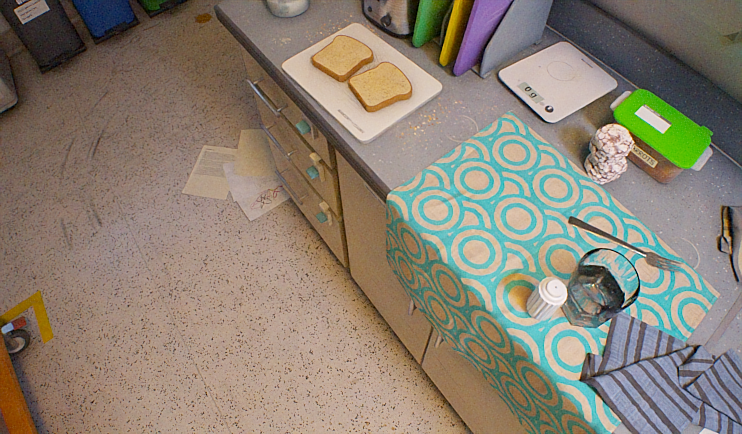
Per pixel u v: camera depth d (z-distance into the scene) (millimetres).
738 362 598
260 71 1165
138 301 1670
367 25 1042
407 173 807
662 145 729
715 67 762
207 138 2101
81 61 2480
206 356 1552
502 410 951
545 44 989
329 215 1321
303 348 1557
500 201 766
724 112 768
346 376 1501
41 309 1660
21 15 2150
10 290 1707
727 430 542
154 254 1777
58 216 1895
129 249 1793
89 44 2565
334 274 1703
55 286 1713
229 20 1078
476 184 787
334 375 1504
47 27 2293
